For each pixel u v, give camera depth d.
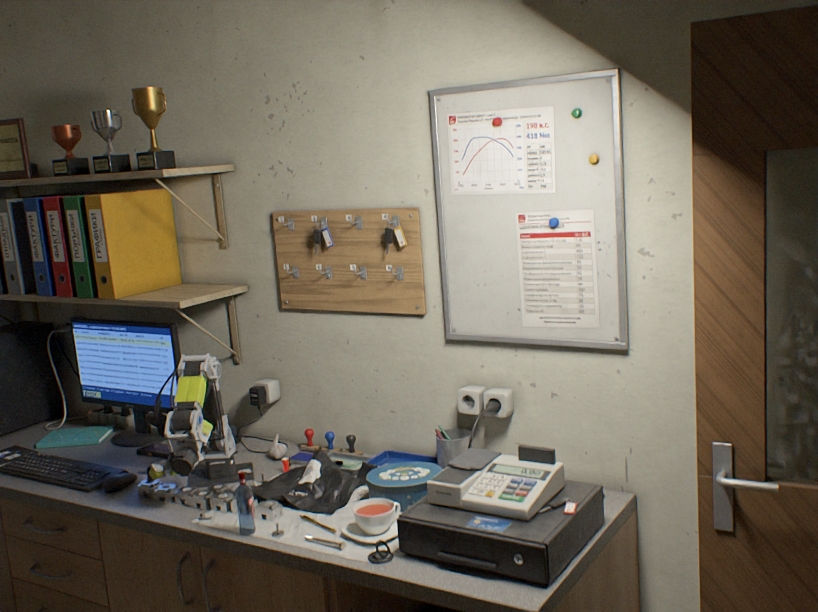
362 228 2.469
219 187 2.738
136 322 2.811
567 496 1.971
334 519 2.168
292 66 2.508
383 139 2.393
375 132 2.402
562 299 2.187
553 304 2.202
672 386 2.096
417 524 1.900
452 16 2.214
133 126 2.899
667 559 2.189
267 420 2.834
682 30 1.929
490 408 2.273
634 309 2.108
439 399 2.461
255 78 2.588
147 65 2.811
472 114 2.220
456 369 2.411
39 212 2.781
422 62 2.284
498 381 2.348
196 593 2.275
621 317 2.110
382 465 2.500
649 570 2.221
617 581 2.091
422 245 2.392
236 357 2.842
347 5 2.371
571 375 2.230
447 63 2.246
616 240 2.084
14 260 2.893
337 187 2.506
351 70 2.405
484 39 2.180
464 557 1.847
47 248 2.809
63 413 3.282
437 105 2.269
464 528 1.850
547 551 1.753
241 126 2.652
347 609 2.077
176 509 2.311
